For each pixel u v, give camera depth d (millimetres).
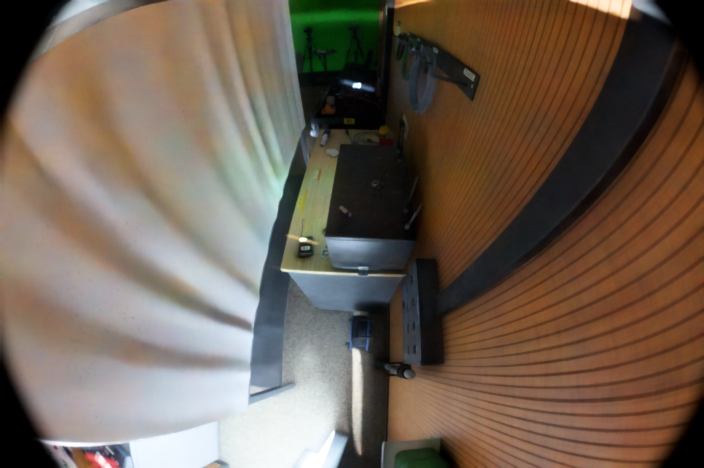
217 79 433
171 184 365
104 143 157
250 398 662
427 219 708
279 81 913
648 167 52
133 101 194
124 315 219
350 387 1286
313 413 1170
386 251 757
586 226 131
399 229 705
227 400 490
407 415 691
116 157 193
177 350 348
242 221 718
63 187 92
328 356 1403
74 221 122
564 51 98
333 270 905
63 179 89
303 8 3077
